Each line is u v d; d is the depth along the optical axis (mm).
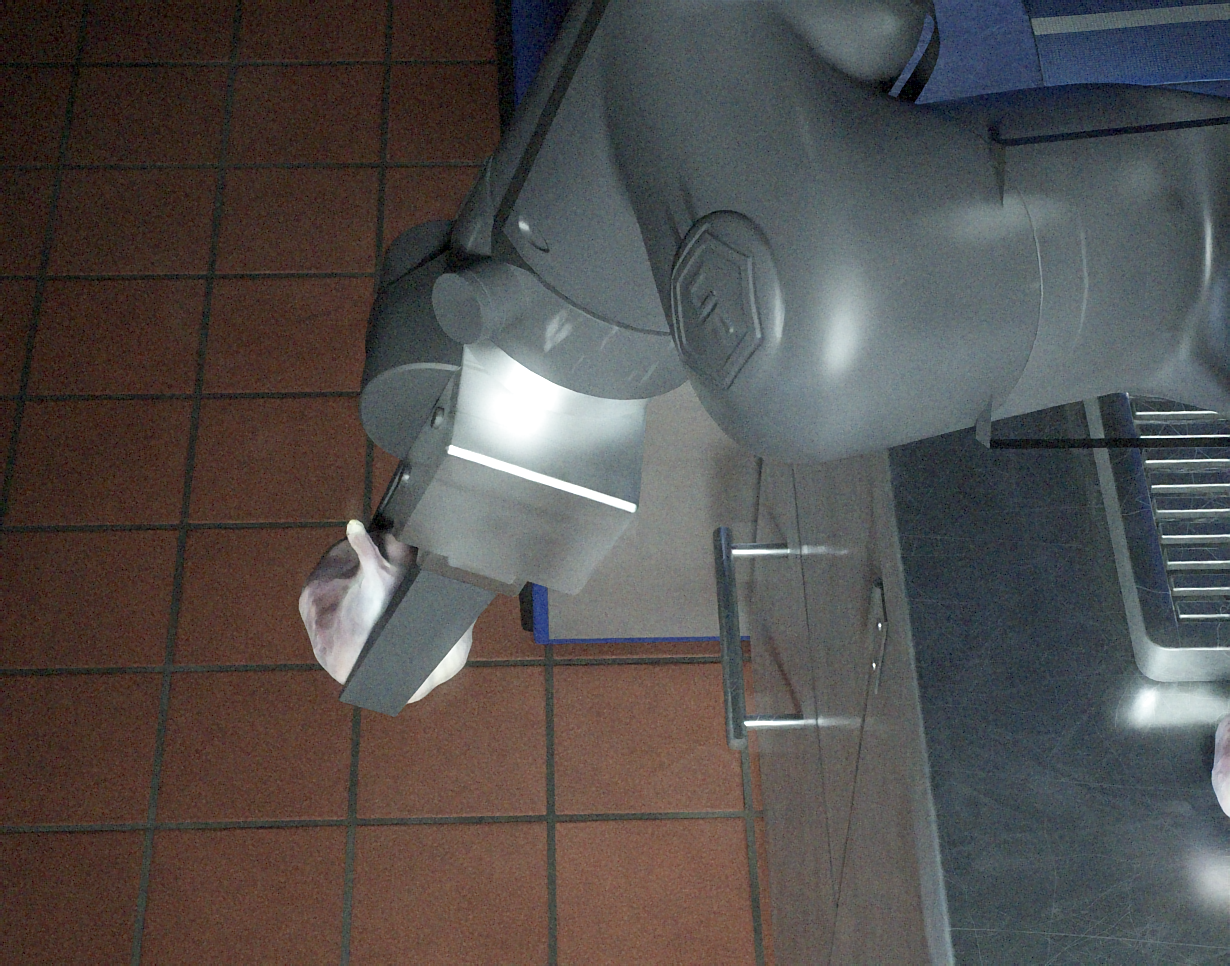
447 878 1836
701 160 535
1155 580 857
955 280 519
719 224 524
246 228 2277
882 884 1059
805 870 1405
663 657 1970
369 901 1823
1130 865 809
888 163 519
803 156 517
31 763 1897
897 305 511
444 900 1824
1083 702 850
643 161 555
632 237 591
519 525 652
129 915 1813
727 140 529
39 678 1948
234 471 2088
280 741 1913
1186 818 821
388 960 1792
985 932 792
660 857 1851
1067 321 544
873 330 510
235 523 2052
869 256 508
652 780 1895
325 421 2126
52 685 1944
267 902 1821
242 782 1888
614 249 596
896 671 897
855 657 1143
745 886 1836
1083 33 1077
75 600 1998
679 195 541
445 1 2490
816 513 1308
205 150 2343
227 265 2245
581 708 1937
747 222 519
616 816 1873
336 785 1888
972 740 839
